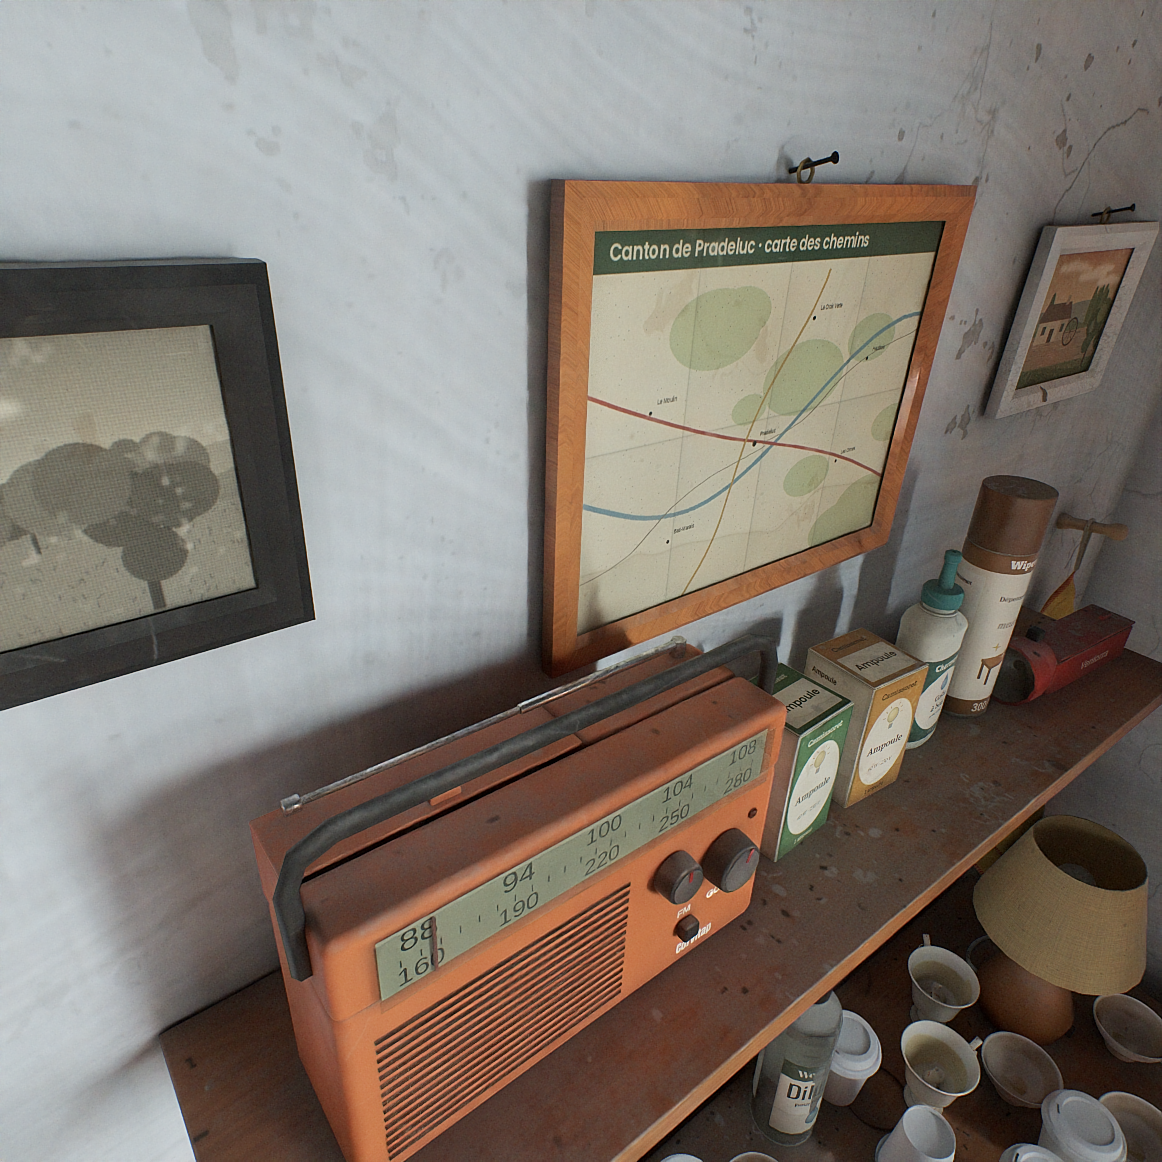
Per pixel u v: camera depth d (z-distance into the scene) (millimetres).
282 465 339
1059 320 749
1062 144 653
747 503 567
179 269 290
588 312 406
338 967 306
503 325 404
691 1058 443
